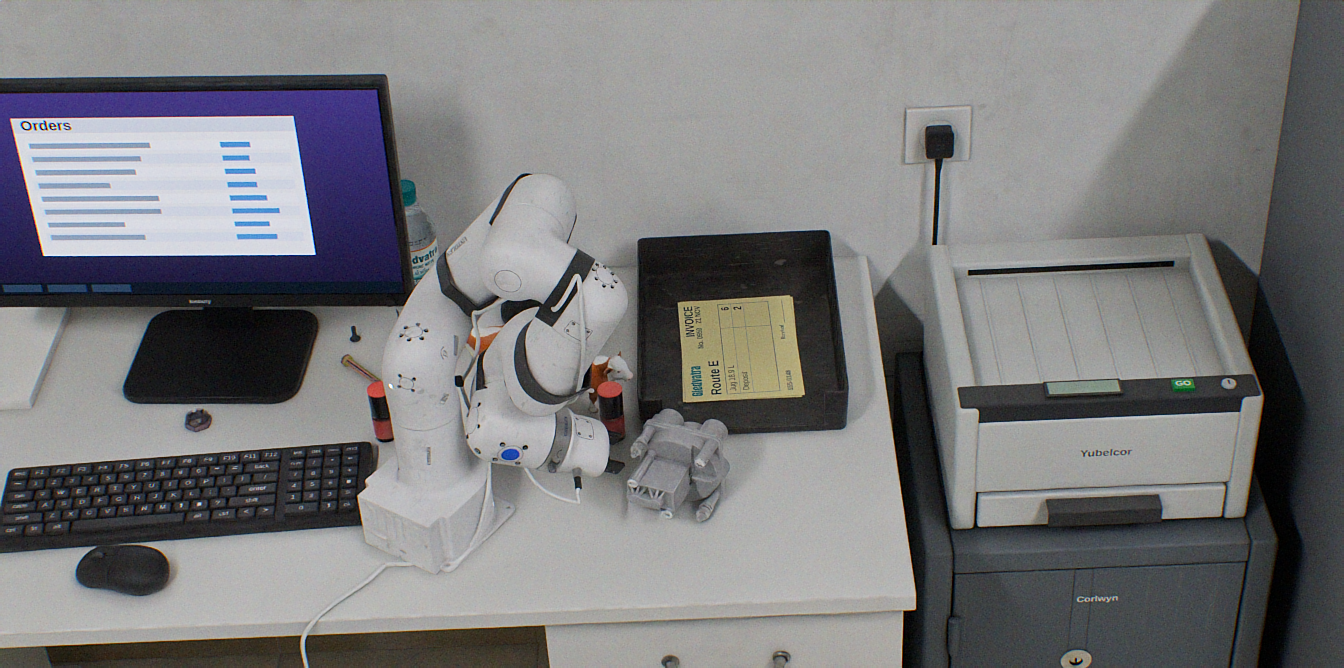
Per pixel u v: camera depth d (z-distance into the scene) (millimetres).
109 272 2690
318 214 2623
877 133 2808
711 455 2473
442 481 2450
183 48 2718
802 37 2719
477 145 2812
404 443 2421
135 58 2726
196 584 2471
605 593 2428
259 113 2549
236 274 2680
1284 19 2711
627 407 2688
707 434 2485
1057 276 2839
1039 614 2763
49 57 2723
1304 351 2740
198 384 2746
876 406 2667
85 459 2657
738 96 2771
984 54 2737
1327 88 2587
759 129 2802
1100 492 2677
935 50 2733
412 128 2795
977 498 2726
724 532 2499
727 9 2693
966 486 2671
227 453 2623
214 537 2533
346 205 2614
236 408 2723
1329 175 2595
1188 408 2600
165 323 2853
